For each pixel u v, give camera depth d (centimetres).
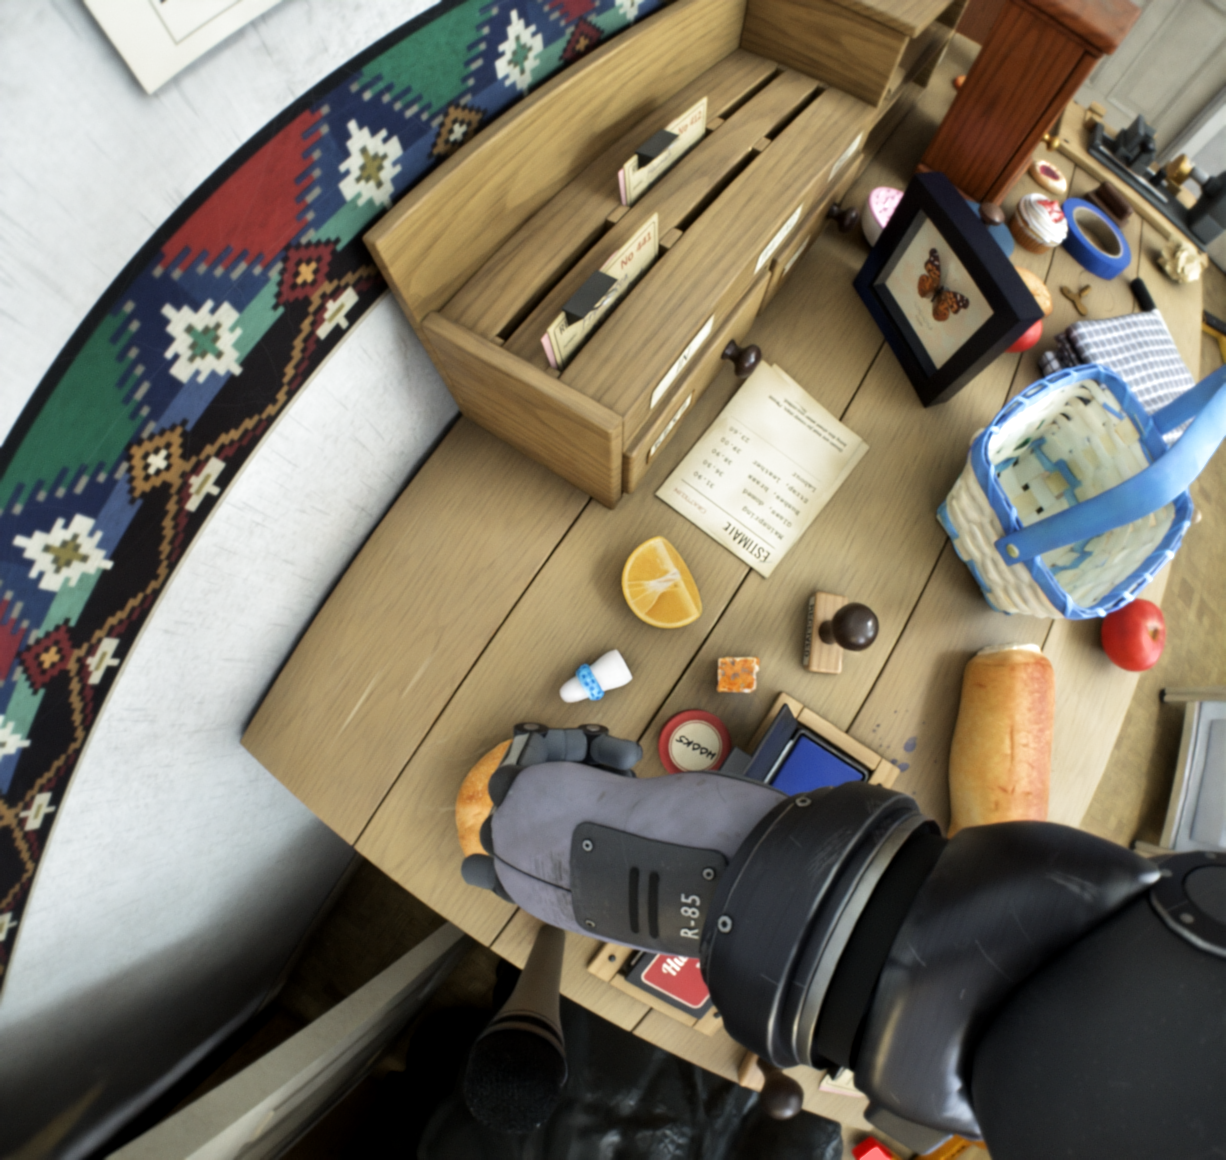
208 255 16.6
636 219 30.7
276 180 17.0
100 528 18.8
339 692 38.6
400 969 59.7
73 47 7.2
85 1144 35.6
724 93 33.4
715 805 11.8
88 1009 30.2
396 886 104.6
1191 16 78.0
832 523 40.7
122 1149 17.8
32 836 20.4
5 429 12.5
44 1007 24.1
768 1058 7.9
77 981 27.8
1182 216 46.8
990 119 34.8
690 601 36.3
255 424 24.8
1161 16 85.2
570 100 25.5
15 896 19.7
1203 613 113.6
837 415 42.3
